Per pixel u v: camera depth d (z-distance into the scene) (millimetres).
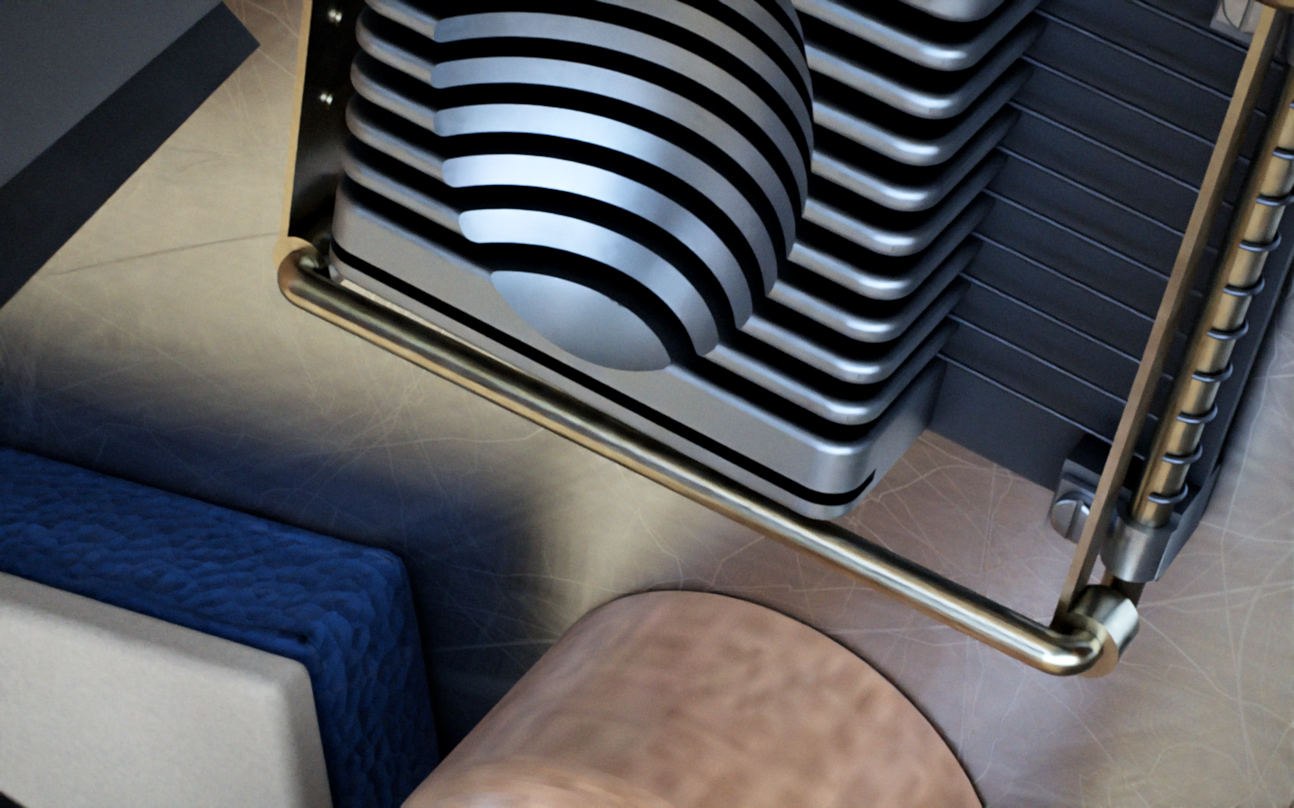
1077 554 274
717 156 281
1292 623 290
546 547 338
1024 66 265
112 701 344
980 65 255
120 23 73
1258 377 277
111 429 368
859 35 250
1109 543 279
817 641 321
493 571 345
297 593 345
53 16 68
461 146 284
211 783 342
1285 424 279
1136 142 265
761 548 321
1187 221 266
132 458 369
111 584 350
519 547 341
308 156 298
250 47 82
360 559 349
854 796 310
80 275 357
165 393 359
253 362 348
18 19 66
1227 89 257
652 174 285
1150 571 279
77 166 62
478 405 333
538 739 310
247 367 349
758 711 312
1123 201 269
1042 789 318
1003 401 287
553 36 278
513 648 350
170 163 339
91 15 71
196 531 357
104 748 350
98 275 355
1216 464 283
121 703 343
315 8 285
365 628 343
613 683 316
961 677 316
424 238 288
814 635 322
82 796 357
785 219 269
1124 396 279
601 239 286
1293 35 243
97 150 64
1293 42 243
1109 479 268
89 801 357
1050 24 263
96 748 351
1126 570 279
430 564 350
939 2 244
